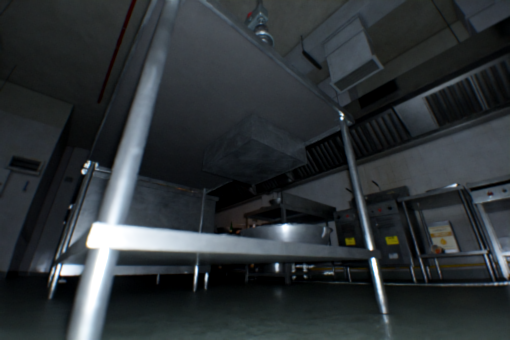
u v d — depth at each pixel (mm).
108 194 340
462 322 616
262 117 1162
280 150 1179
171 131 1267
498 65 2332
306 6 3047
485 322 586
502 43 2012
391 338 518
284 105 1079
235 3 2998
